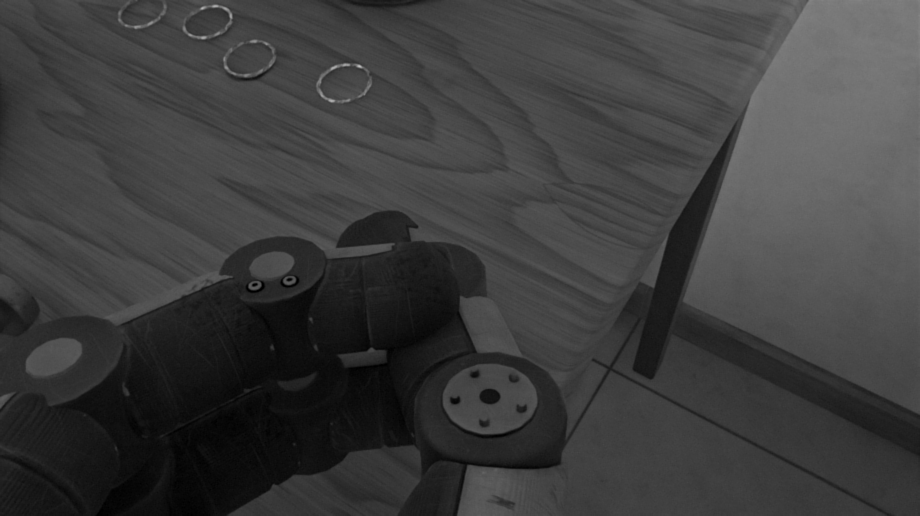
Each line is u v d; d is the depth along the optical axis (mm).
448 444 129
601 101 266
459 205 245
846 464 929
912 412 890
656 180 245
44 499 114
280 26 301
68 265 244
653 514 915
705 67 271
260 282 147
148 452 142
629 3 293
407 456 201
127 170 264
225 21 305
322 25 299
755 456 944
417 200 248
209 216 250
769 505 910
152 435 139
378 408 167
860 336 848
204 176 260
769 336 944
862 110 639
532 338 217
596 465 953
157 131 274
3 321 219
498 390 137
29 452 116
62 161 269
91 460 123
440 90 274
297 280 147
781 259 830
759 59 274
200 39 299
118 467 131
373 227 185
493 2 299
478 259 173
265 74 286
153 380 134
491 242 236
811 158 707
